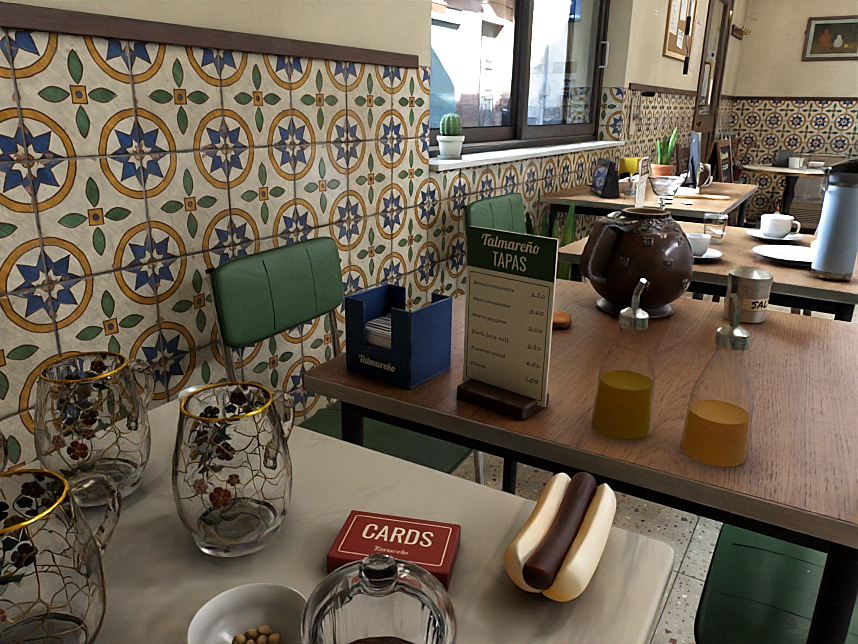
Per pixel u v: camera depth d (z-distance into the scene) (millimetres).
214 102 1318
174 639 460
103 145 1138
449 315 895
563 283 1384
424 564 510
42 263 1085
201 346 1399
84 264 1146
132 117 1174
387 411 839
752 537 1057
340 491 638
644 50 3773
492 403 798
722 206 2524
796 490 644
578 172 3195
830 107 6335
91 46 1090
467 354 842
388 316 943
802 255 1663
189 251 1330
